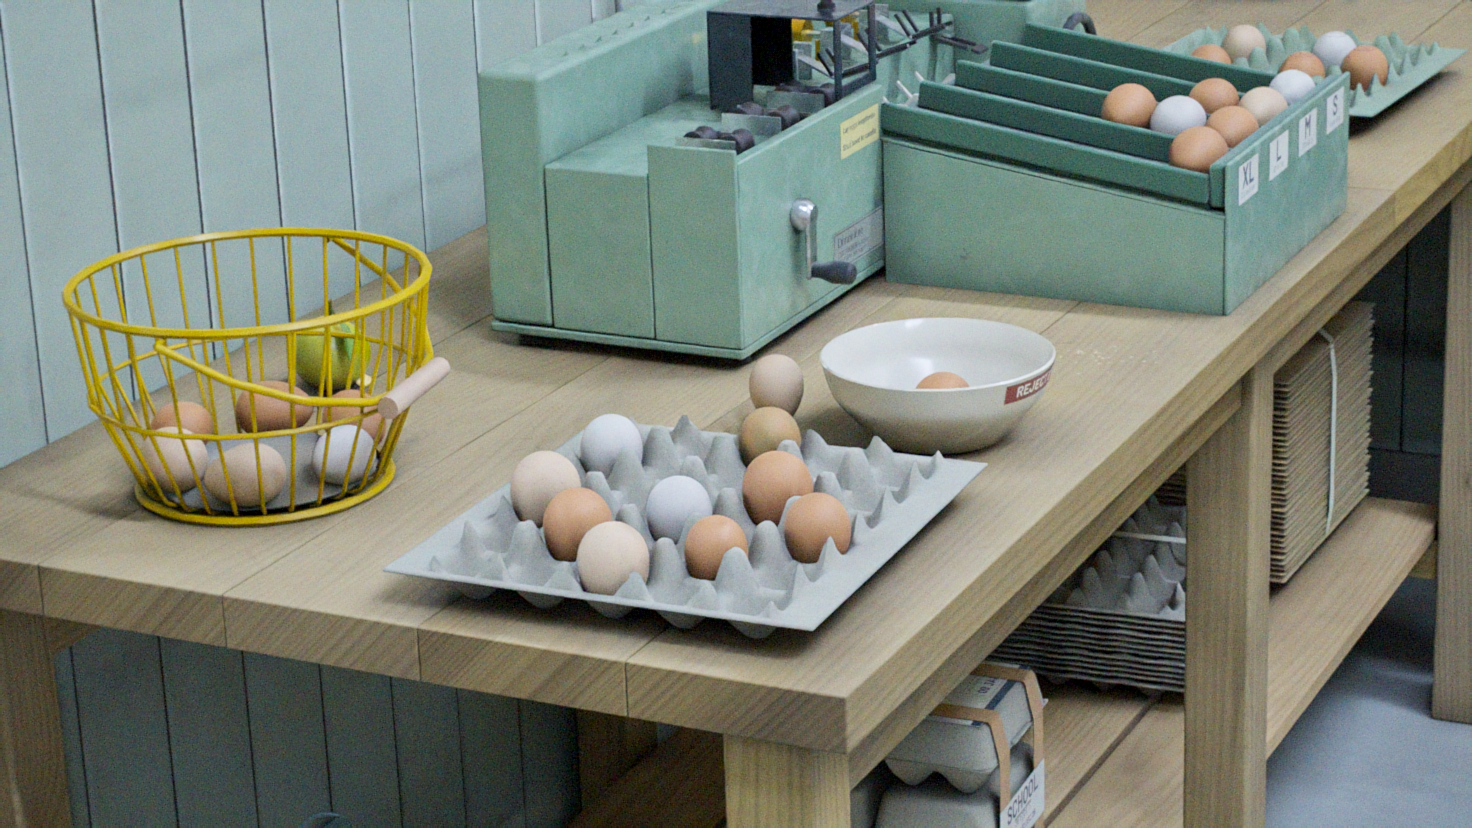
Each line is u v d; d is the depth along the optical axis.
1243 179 2.565
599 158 2.508
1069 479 2.228
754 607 1.990
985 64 2.872
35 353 2.365
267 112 2.602
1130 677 3.204
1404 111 3.194
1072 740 3.143
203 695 2.612
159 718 2.560
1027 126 2.689
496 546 2.105
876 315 2.608
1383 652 3.917
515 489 2.114
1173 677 3.198
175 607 2.102
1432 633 3.967
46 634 2.275
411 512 2.213
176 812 2.600
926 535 2.136
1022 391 2.252
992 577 2.089
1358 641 3.952
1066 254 2.617
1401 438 4.294
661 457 2.217
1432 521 3.668
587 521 2.046
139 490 2.256
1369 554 3.579
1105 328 2.553
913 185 2.659
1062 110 2.760
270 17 2.590
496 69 2.498
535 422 2.385
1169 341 2.515
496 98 2.495
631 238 2.479
